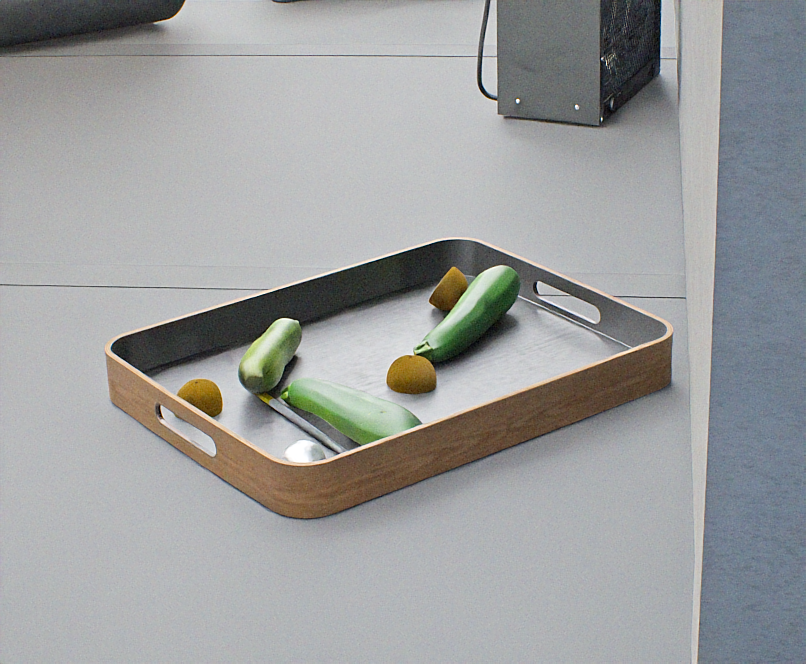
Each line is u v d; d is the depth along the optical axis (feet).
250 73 10.474
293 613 5.561
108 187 8.885
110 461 6.440
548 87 9.470
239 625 5.510
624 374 6.663
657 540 5.875
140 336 6.932
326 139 9.416
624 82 9.721
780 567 4.710
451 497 6.158
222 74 10.473
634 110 9.708
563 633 5.426
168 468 6.385
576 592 5.621
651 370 6.740
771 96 4.250
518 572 5.732
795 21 4.177
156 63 10.711
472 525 5.993
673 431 6.525
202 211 8.562
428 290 7.578
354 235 8.245
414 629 5.468
